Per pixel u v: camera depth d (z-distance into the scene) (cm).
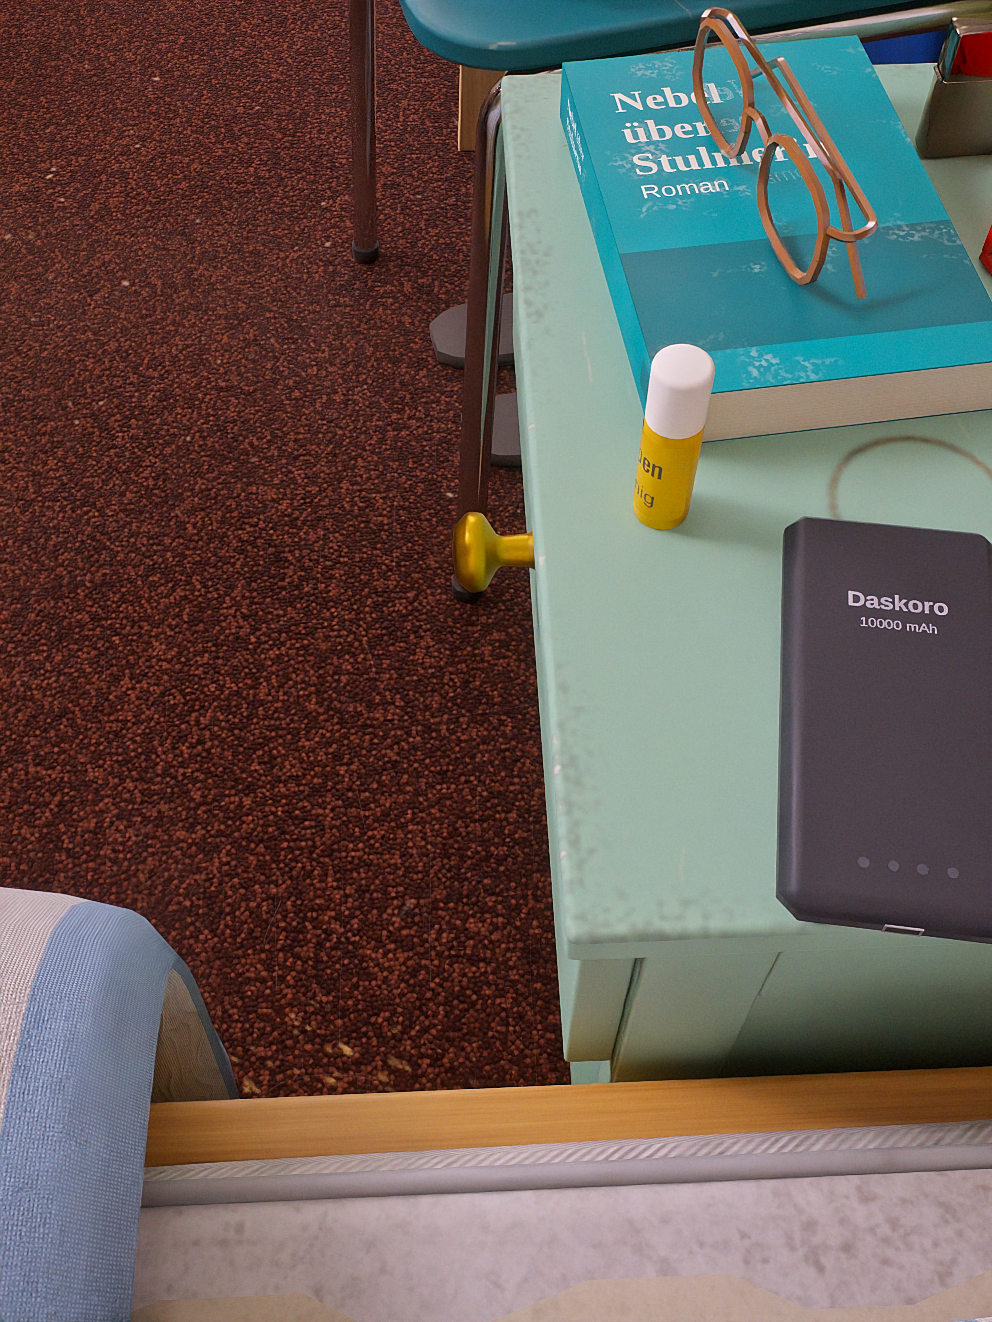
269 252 123.4
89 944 39.1
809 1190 39.0
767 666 41.7
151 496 107.6
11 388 114.2
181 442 110.7
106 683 98.0
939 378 45.7
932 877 36.1
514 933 87.4
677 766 39.8
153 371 115.2
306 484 108.2
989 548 42.5
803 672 39.8
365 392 113.7
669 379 39.1
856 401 46.1
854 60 54.7
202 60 139.5
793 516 45.0
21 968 37.1
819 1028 46.7
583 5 66.4
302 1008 84.8
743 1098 46.3
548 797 53.4
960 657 40.0
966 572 41.7
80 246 123.9
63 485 108.3
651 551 44.2
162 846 90.9
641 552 44.2
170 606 101.7
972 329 46.2
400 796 92.9
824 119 52.6
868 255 48.3
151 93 136.5
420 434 111.1
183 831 91.5
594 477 45.9
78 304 119.7
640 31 66.0
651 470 42.4
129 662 99.0
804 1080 46.7
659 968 39.6
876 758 38.1
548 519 44.9
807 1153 39.7
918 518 44.9
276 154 131.1
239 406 112.9
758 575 43.6
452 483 108.2
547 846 90.8
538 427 47.2
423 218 125.9
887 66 58.6
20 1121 33.6
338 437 111.0
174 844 91.0
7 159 130.8
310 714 96.5
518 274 51.6
